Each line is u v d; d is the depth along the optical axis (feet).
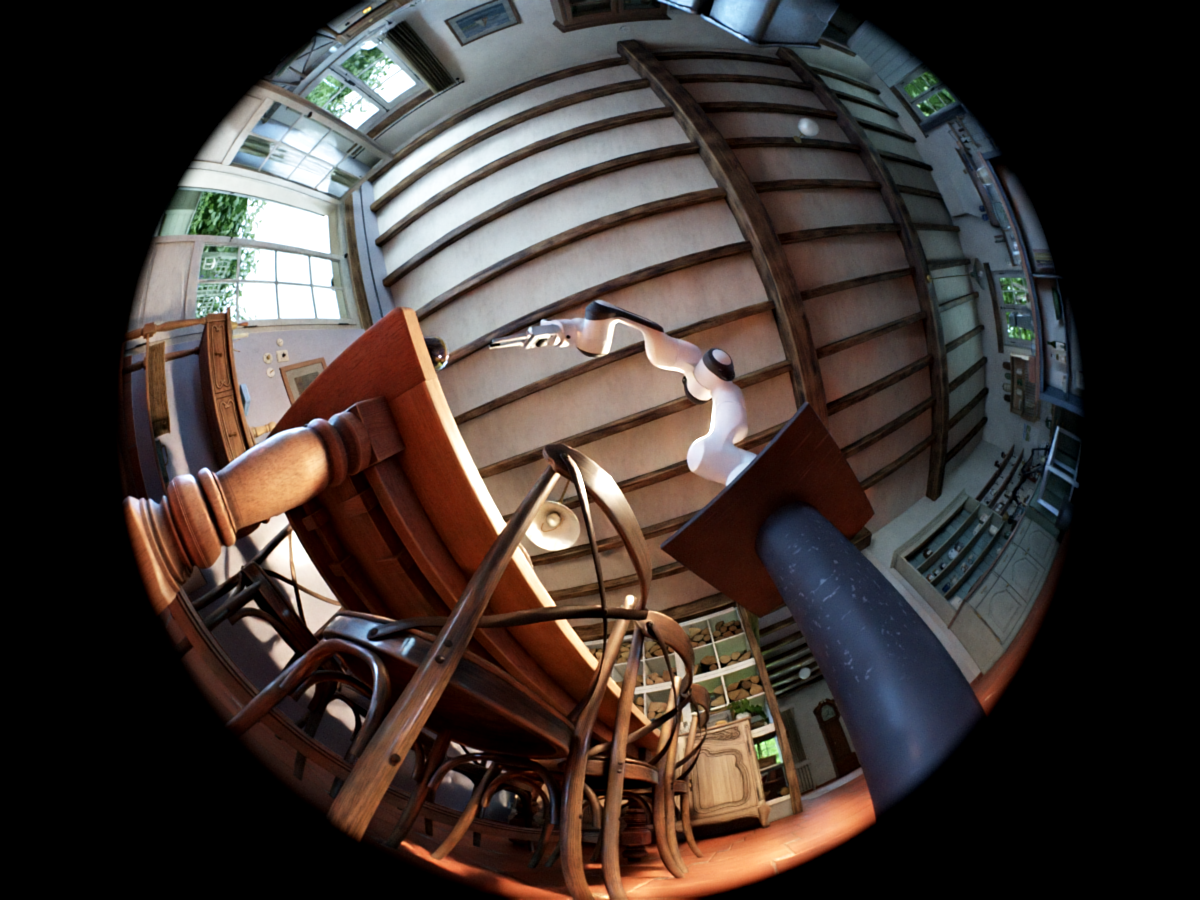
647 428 8.491
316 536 1.972
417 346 1.534
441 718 1.174
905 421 7.345
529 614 1.160
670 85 5.002
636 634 2.236
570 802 0.593
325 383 1.595
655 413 8.003
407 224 7.208
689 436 8.462
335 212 5.354
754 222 6.167
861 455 8.174
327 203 4.903
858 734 0.276
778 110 5.127
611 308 2.792
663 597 10.000
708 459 2.391
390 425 1.555
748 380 7.600
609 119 5.885
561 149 6.565
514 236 7.392
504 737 1.136
